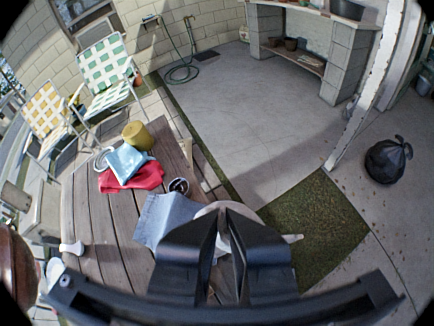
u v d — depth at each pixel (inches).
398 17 7.45
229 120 53.78
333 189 36.50
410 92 51.54
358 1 27.17
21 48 28.42
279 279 2.18
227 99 59.88
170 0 59.56
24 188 57.94
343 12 25.69
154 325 1.97
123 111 69.11
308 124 48.35
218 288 10.62
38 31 30.46
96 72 48.96
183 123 56.53
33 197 29.32
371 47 35.89
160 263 2.43
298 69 66.42
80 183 18.35
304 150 43.72
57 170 57.71
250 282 2.18
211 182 43.04
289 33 66.61
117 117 67.50
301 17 53.96
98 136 63.04
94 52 43.84
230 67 73.56
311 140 45.08
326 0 37.60
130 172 16.18
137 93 75.59
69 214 15.88
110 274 11.71
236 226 3.61
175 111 61.01
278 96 57.15
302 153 43.33
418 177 30.78
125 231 14.07
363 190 34.40
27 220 25.22
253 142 47.69
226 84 65.55
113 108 73.06
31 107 39.11
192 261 2.43
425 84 42.58
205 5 69.53
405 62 26.51
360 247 27.54
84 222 15.08
